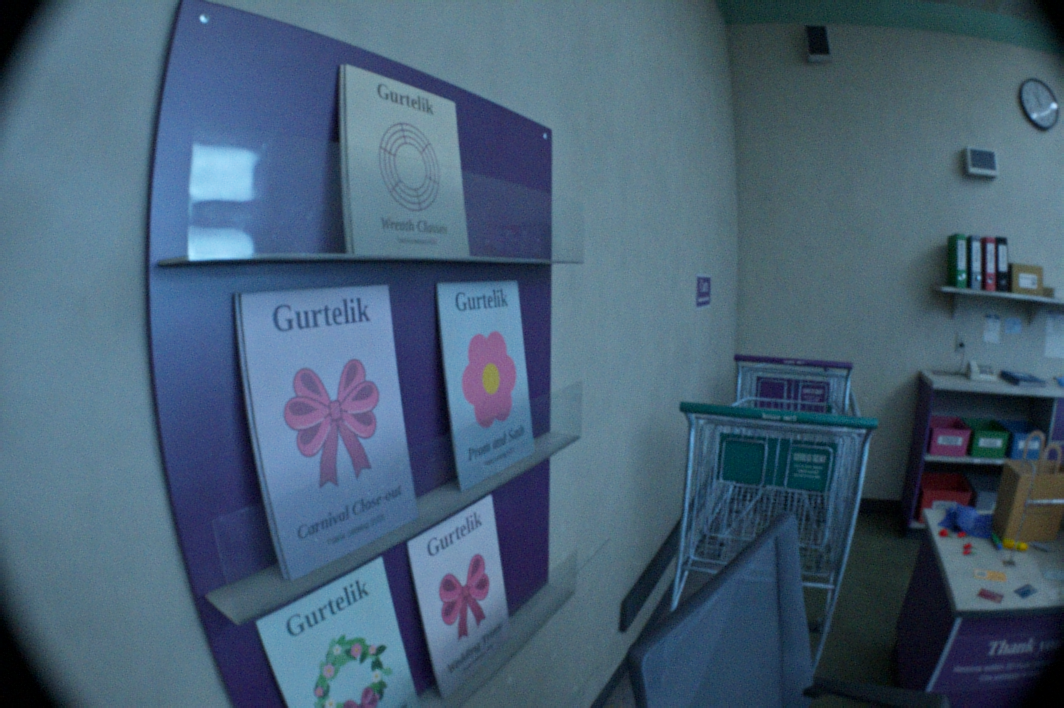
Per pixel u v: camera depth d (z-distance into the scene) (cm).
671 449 192.0
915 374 265.4
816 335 294.7
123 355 35.2
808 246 291.5
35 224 26.3
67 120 27.1
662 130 162.8
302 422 49.5
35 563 25.5
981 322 240.4
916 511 245.9
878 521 271.0
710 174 232.8
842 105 268.4
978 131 225.0
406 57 62.6
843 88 266.1
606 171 122.7
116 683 30.2
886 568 217.9
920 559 148.2
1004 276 211.4
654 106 155.0
